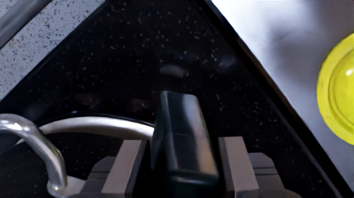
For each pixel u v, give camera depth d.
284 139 0.281
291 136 0.279
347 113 0.248
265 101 0.273
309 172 0.287
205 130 0.118
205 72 0.275
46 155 0.209
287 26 0.240
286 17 0.238
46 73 0.304
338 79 0.242
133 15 0.270
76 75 0.298
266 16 0.241
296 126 0.279
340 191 0.289
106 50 0.285
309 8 0.233
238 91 0.275
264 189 0.081
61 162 0.214
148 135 0.299
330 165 0.294
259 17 0.242
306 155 0.282
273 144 0.284
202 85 0.279
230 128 0.287
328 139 0.263
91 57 0.290
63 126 0.314
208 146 0.109
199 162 0.099
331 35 0.236
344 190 0.292
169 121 0.119
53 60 0.298
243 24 0.246
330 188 0.288
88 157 0.256
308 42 0.241
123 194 0.088
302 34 0.240
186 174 0.094
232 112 0.282
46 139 0.209
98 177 0.105
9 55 1.387
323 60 0.243
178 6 0.261
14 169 0.242
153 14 0.267
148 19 0.269
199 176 0.094
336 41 0.237
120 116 0.301
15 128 0.202
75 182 0.224
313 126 0.262
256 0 0.239
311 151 0.282
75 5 1.258
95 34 0.282
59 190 0.216
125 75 0.289
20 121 0.203
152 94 0.290
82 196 0.081
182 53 0.273
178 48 0.272
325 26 0.235
